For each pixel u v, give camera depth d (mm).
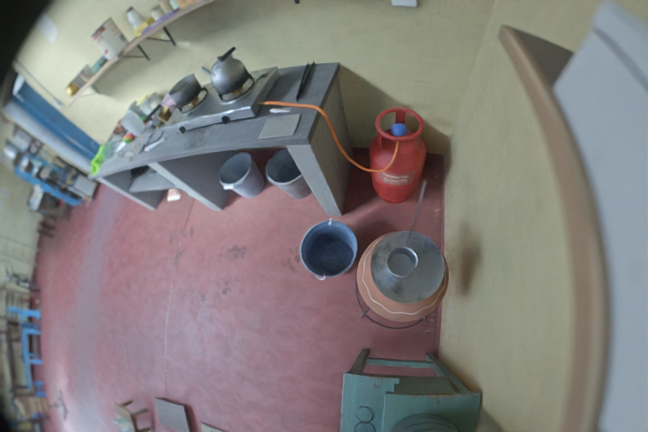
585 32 192
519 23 386
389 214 1503
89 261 1304
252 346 1244
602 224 102
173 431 969
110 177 902
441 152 1511
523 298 466
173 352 1175
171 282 1324
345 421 666
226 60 548
